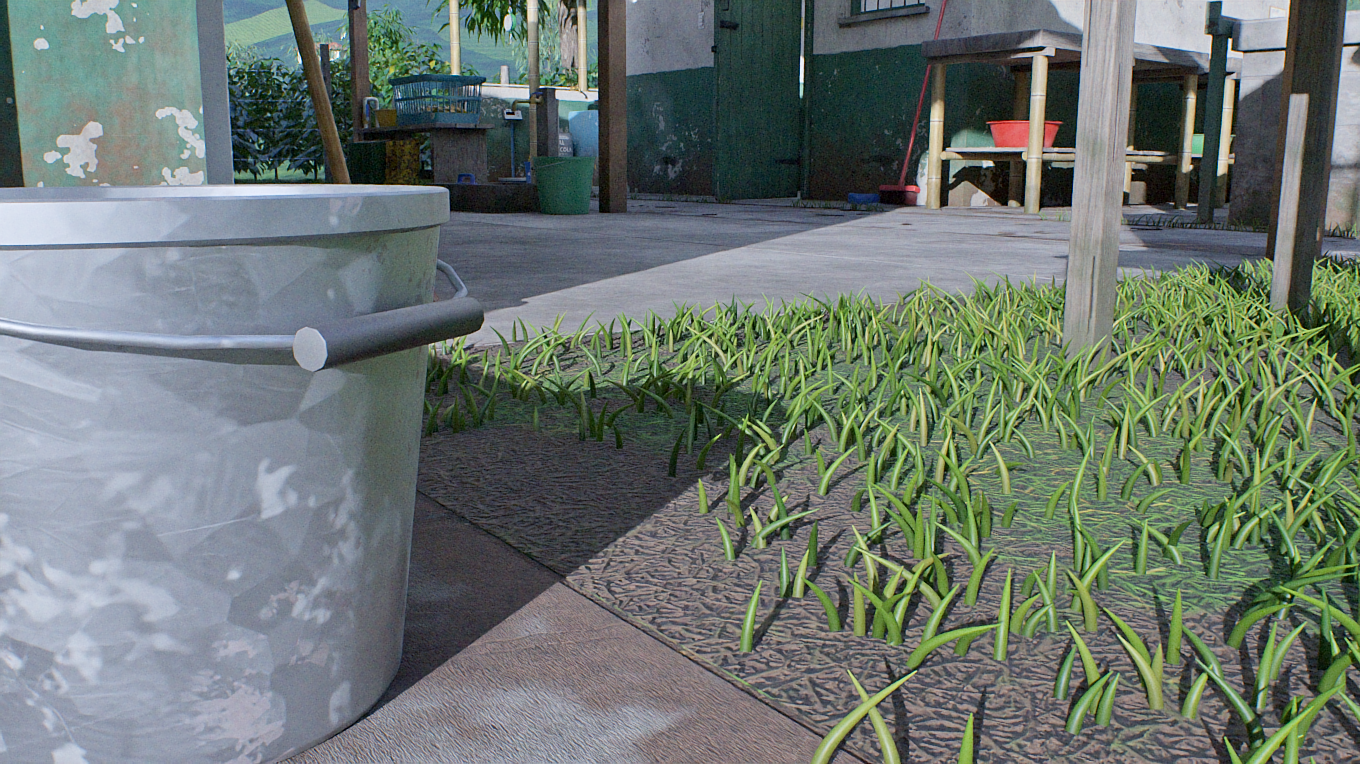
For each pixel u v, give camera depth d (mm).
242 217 335
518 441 887
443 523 682
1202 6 7458
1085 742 423
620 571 604
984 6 6100
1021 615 519
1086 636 521
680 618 541
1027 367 1129
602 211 5242
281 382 363
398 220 387
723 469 809
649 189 8742
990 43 5408
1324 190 2684
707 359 1268
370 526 415
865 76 6743
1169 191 7567
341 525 399
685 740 424
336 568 402
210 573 365
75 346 327
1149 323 1545
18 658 359
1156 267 2503
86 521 344
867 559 567
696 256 2706
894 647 509
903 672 484
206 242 332
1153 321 1430
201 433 350
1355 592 573
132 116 1079
